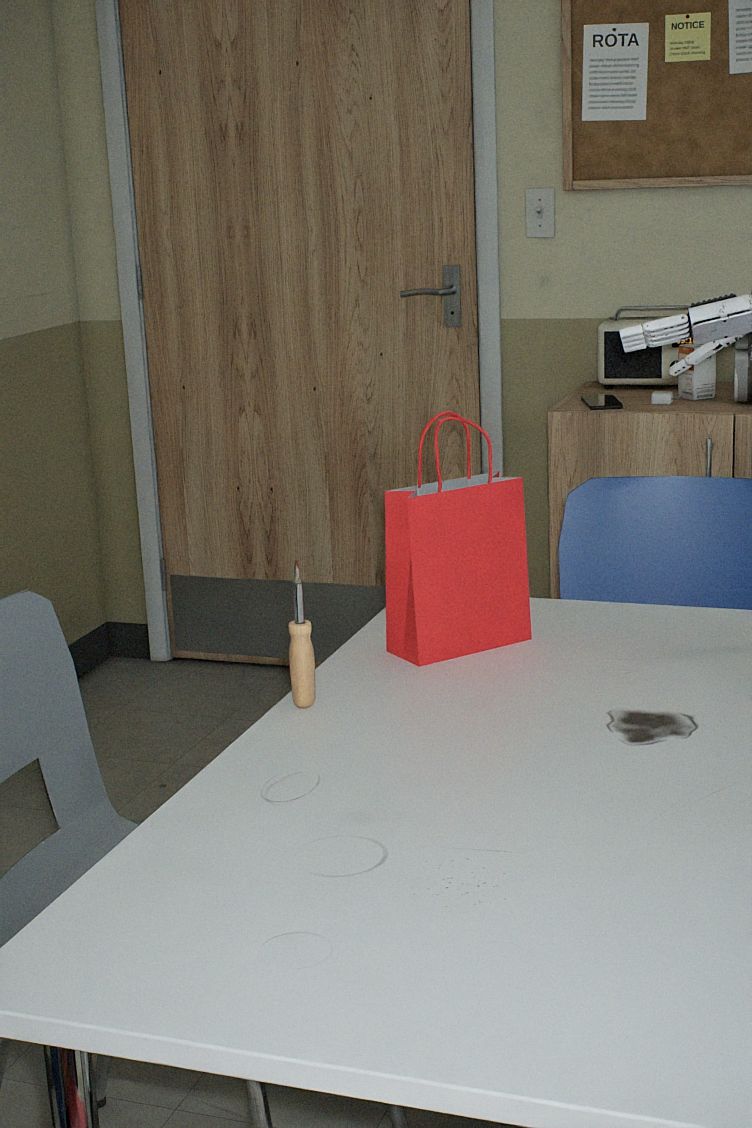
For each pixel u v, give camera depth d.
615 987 1.235
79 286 4.171
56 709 2.121
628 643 2.058
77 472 4.222
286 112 3.857
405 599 2.024
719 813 1.539
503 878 1.425
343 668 2.011
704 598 2.590
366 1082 1.141
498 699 1.876
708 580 2.585
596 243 3.687
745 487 2.551
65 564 4.185
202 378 4.123
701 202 3.583
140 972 1.290
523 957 1.287
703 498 2.576
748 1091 1.095
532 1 3.591
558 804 1.576
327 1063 1.151
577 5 3.547
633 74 3.545
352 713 1.851
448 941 1.317
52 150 4.027
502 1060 1.145
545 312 3.770
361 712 1.853
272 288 3.991
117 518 4.319
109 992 1.261
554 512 3.446
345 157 3.837
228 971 1.285
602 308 3.722
